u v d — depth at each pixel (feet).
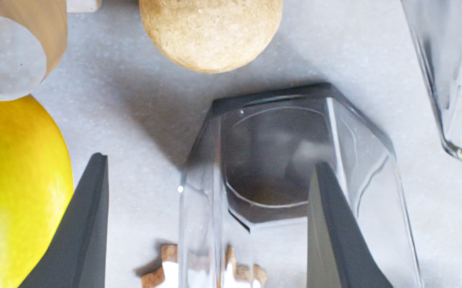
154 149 0.973
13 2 0.526
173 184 1.020
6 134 0.699
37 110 0.750
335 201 0.473
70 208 0.455
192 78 0.893
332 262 0.443
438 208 1.066
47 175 0.724
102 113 0.929
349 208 0.470
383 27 0.845
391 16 0.835
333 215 0.463
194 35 0.688
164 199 1.041
